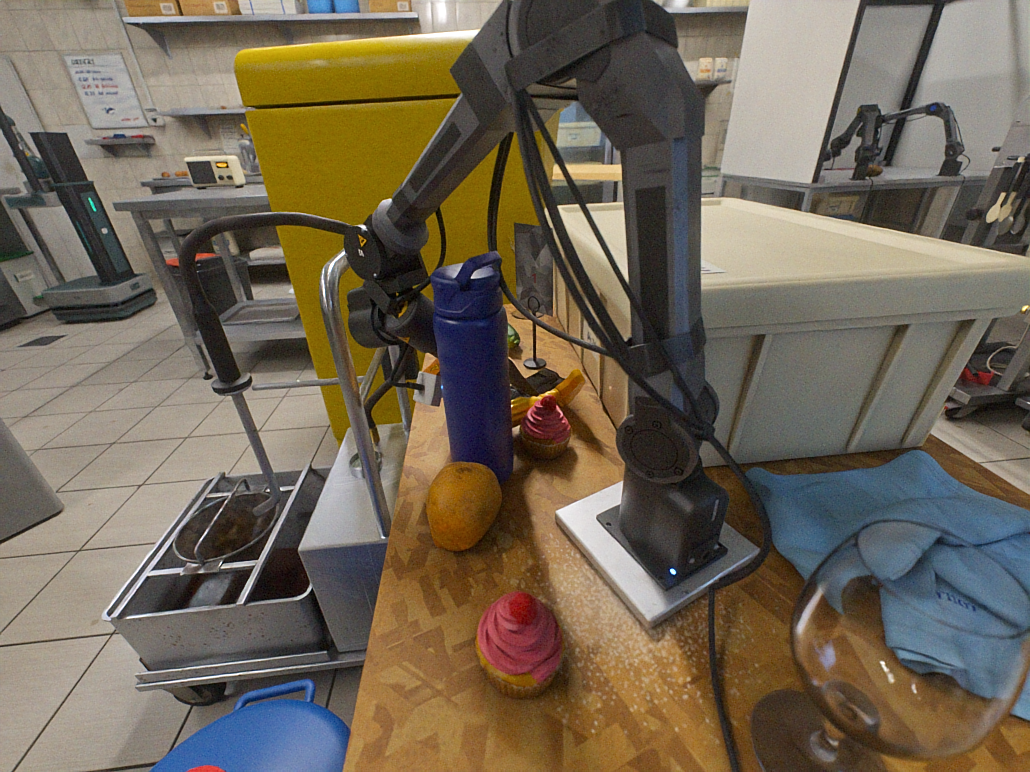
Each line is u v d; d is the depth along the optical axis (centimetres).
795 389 46.8
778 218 73.9
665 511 35.8
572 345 84.1
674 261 28.3
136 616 79.0
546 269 67.2
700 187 29.1
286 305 265.6
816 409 48.5
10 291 314.4
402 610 37.2
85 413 208.7
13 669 104.6
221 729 56.8
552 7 24.6
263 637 85.9
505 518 46.0
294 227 130.8
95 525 144.8
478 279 38.1
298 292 140.9
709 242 59.6
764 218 74.7
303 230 130.8
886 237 55.4
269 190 126.9
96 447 183.8
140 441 186.9
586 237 60.6
